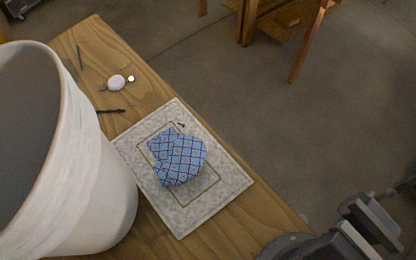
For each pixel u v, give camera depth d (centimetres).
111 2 235.0
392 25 220.4
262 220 52.9
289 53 194.5
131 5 229.7
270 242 49.4
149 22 215.1
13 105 38.2
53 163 21.5
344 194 142.0
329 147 156.7
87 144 27.6
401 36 212.5
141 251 50.3
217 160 58.9
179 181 53.3
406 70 189.5
